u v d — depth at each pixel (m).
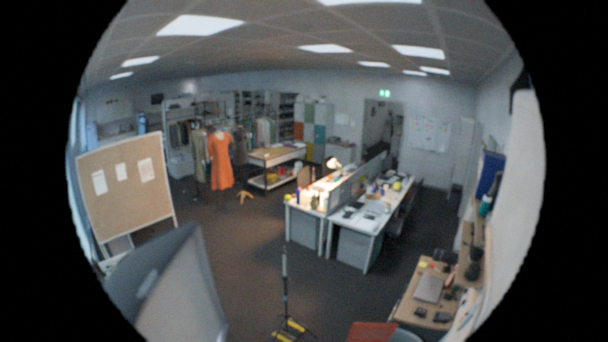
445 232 3.860
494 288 0.314
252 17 1.364
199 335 0.589
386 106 10.461
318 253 3.489
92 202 1.945
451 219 4.282
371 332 1.025
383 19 1.264
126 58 1.890
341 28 1.661
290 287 2.788
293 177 5.825
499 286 0.282
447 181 5.528
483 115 3.048
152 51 1.986
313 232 3.451
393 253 3.435
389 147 9.643
